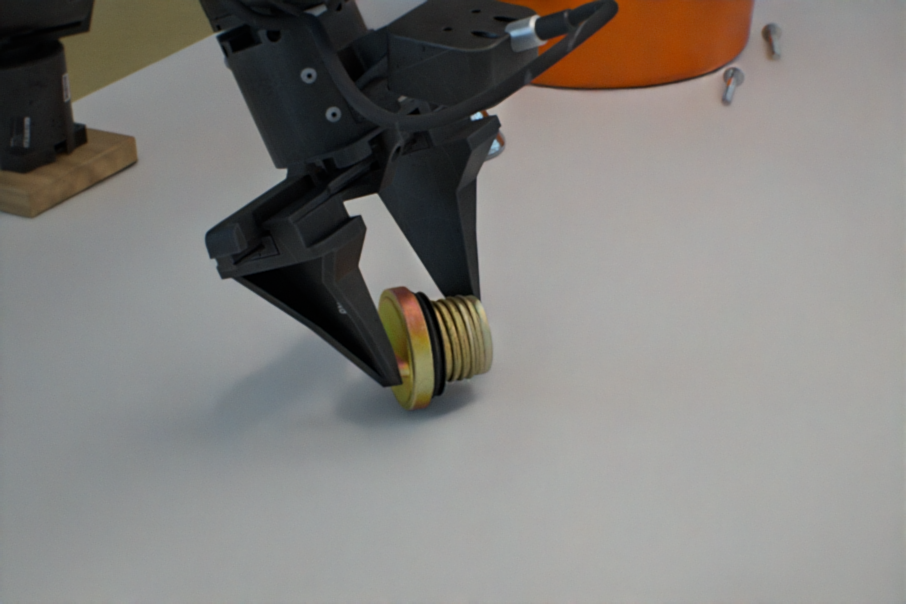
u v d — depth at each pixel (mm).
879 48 1224
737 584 698
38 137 1041
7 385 856
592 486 762
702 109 1136
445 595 698
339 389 842
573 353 864
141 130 1138
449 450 791
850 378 834
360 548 728
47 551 734
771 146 1079
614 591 697
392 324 806
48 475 785
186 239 993
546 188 1036
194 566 721
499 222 998
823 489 754
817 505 743
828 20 1278
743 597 690
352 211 1018
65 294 939
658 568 709
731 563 710
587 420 809
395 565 717
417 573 712
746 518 737
